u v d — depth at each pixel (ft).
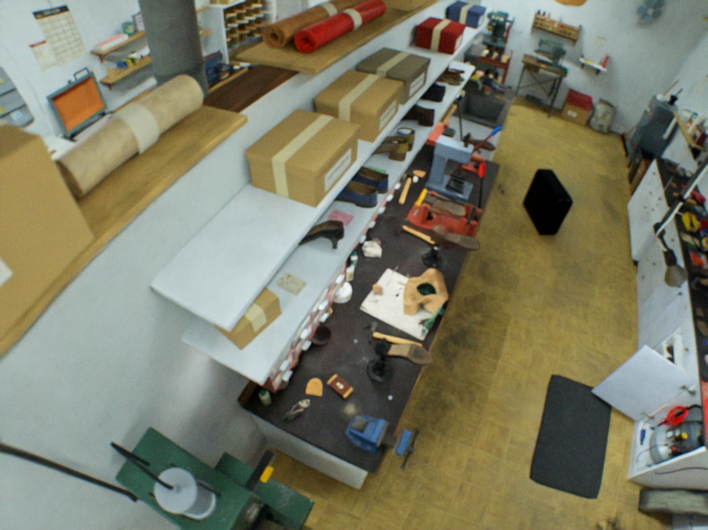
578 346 9.823
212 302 2.903
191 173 2.986
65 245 1.794
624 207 13.927
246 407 5.584
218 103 3.112
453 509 7.235
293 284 4.113
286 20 3.660
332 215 4.796
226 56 13.397
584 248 12.224
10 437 1.981
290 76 3.636
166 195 2.813
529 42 17.151
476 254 11.717
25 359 1.974
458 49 6.724
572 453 7.951
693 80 12.790
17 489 2.126
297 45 3.689
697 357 6.526
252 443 6.742
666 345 8.123
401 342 6.352
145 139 2.374
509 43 17.686
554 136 16.885
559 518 7.011
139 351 3.114
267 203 3.624
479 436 8.265
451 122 11.736
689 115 12.050
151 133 2.400
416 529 6.966
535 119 17.785
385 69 4.752
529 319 10.320
